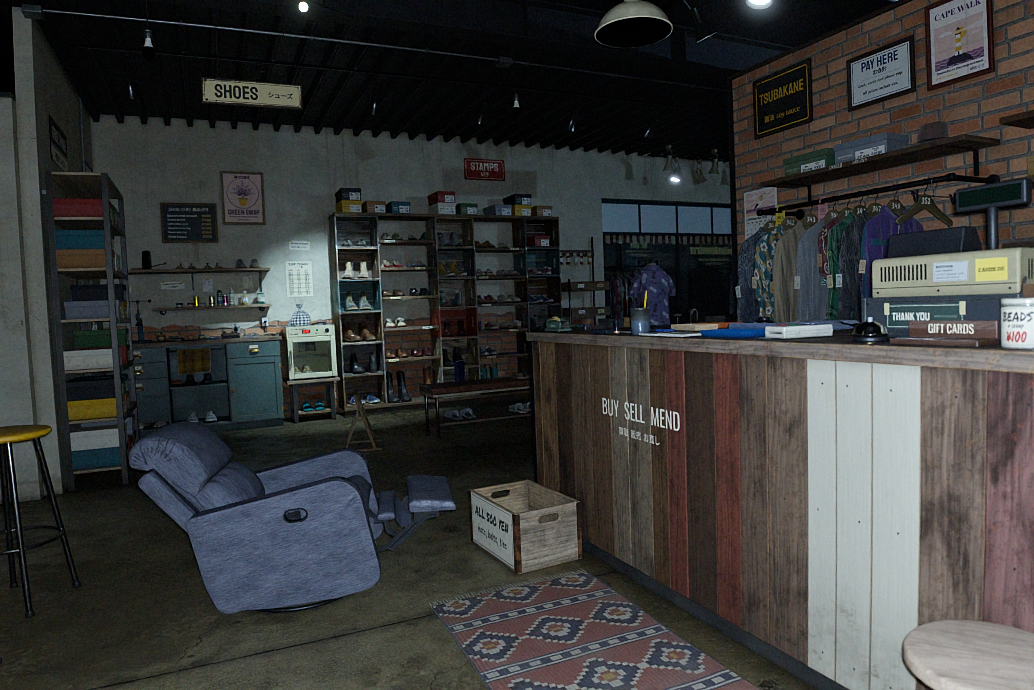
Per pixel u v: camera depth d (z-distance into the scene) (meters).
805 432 1.687
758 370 1.820
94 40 4.418
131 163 6.134
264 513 2.219
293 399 6.471
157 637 2.154
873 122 3.735
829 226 3.470
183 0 3.296
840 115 3.930
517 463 4.461
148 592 2.523
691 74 5.484
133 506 3.731
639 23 2.750
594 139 7.576
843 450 1.583
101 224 4.341
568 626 2.141
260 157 6.615
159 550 2.993
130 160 6.130
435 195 7.095
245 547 2.213
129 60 4.425
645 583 2.423
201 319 6.442
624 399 2.428
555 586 2.457
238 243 6.560
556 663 1.917
